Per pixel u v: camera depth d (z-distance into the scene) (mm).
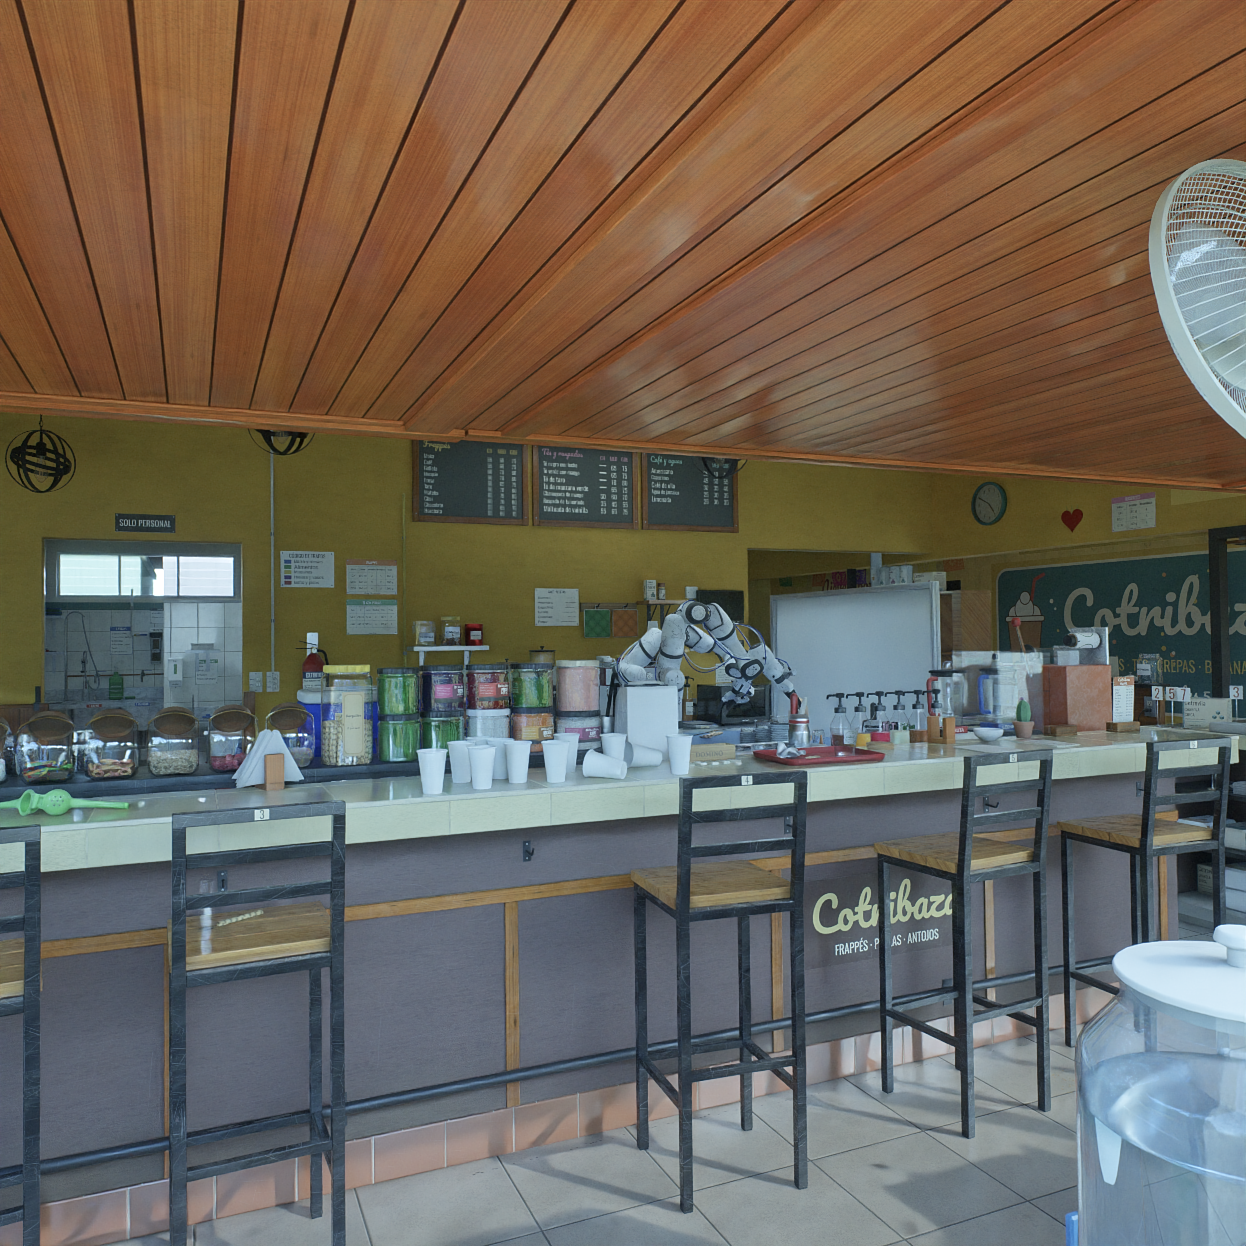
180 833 2088
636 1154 2830
